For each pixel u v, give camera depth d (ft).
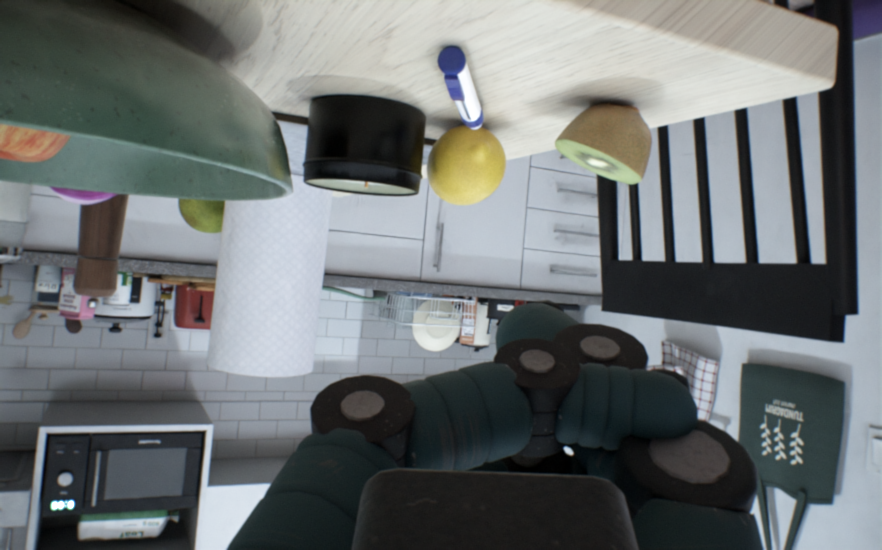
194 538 7.510
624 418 0.400
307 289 2.629
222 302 2.583
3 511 6.498
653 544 0.339
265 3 0.936
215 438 8.672
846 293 2.161
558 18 0.901
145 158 1.411
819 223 6.495
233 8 0.965
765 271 2.475
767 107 7.148
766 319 2.448
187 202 2.819
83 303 6.440
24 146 0.890
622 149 1.205
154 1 0.964
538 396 0.402
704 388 7.378
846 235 2.156
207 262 6.783
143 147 0.767
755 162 7.217
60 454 6.922
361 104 1.379
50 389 7.904
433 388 0.394
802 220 2.345
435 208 7.835
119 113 0.749
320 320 9.250
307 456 0.345
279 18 0.989
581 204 8.697
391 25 0.979
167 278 6.616
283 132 1.752
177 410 7.998
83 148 1.398
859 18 5.885
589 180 8.751
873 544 5.771
